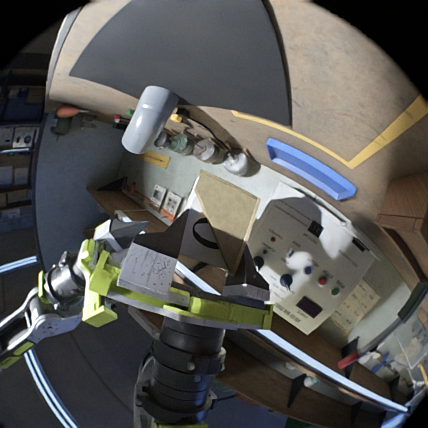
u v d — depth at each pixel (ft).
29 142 2.952
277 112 0.426
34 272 4.223
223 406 3.531
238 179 1.844
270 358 2.099
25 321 0.419
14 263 3.439
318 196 1.364
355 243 0.874
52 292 0.471
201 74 0.340
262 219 1.345
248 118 0.633
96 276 0.305
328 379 0.891
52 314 0.476
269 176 1.634
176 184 2.353
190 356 0.289
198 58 0.239
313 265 1.164
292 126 0.482
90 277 0.504
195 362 0.270
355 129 0.214
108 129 2.223
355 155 0.330
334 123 0.272
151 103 0.560
